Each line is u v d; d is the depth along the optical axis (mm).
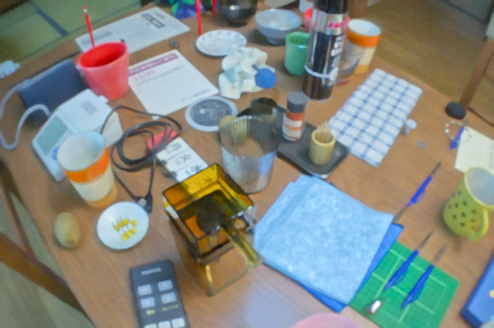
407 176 584
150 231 508
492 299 393
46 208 525
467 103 843
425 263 468
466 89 830
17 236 559
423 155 618
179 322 397
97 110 596
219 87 735
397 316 417
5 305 1025
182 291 448
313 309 433
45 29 2469
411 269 463
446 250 484
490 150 632
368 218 505
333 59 631
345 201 529
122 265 468
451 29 2600
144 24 925
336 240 483
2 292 1058
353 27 759
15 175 568
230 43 842
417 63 2135
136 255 480
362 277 441
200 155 609
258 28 829
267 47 847
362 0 851
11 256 459
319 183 555
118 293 439
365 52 737
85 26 2435
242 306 436
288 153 608
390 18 2592
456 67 2156
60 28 2452
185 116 672
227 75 750
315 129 638
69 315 1042
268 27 793
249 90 717
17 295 1062
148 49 843
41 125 659
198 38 875
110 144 618
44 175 571
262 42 864
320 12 565
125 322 412
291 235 489
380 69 804
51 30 2443
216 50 819
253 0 911
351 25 752
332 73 658
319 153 570
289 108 572
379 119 675
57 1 2896
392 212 535
